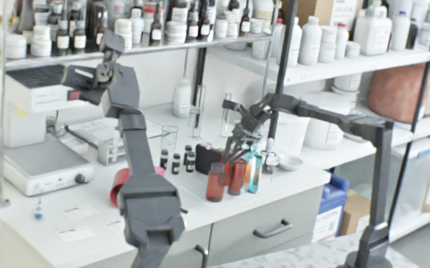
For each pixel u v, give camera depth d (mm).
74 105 1825
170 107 2612
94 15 1885
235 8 2269
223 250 1976
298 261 1833
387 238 1713
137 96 1263
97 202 1838
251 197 1987
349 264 1690
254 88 3005
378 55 2865
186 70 2682
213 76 2799
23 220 1696
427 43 3164
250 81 2970
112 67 1293
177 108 2504
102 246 1635
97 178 1972
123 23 1863
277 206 2088
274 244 2153
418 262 3546
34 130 1978
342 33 2654
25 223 1684
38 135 1994
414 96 3267
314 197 2219
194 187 2000
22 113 1928
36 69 1877
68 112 2361
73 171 1875
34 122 1968
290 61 2471
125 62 2458
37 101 1738
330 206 3053
